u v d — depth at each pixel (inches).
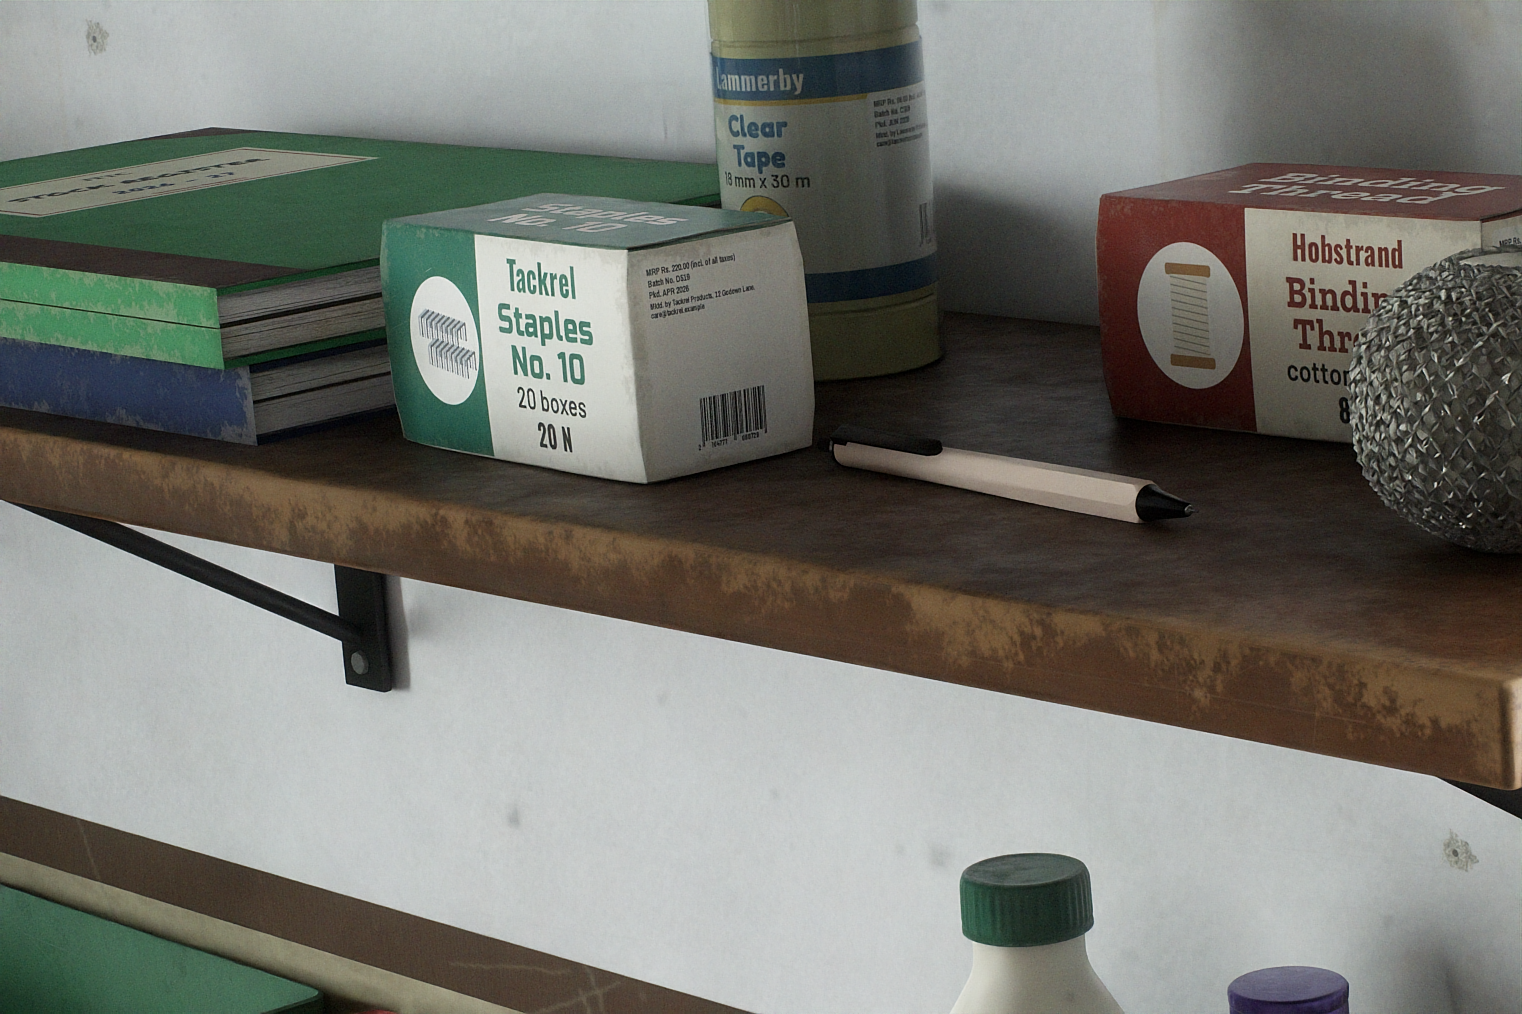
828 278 47.74
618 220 44.64
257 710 65.65
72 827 70.43
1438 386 36.43
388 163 56.00
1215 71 48.40
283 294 47.28
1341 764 49.00
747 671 56.66
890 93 47.61
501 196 51.97
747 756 57.00
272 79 62.16
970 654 37.76
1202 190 44.01
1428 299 36.94
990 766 53.45
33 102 67.11
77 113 66.22
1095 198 50.20
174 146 59.79
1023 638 37.21
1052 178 50.66
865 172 47.58
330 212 51.79
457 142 59.15
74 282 48.75
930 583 38.12
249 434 47.12
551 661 59.82
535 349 44.14
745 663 56.65
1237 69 48.15
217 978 66.78
